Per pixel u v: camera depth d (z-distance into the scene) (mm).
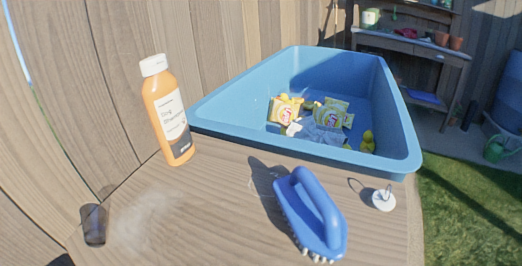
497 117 1231
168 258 219
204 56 572
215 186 328
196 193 316
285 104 901
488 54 1223
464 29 1278
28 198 184
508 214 691
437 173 1195
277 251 229
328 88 1215
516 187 811
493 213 757
